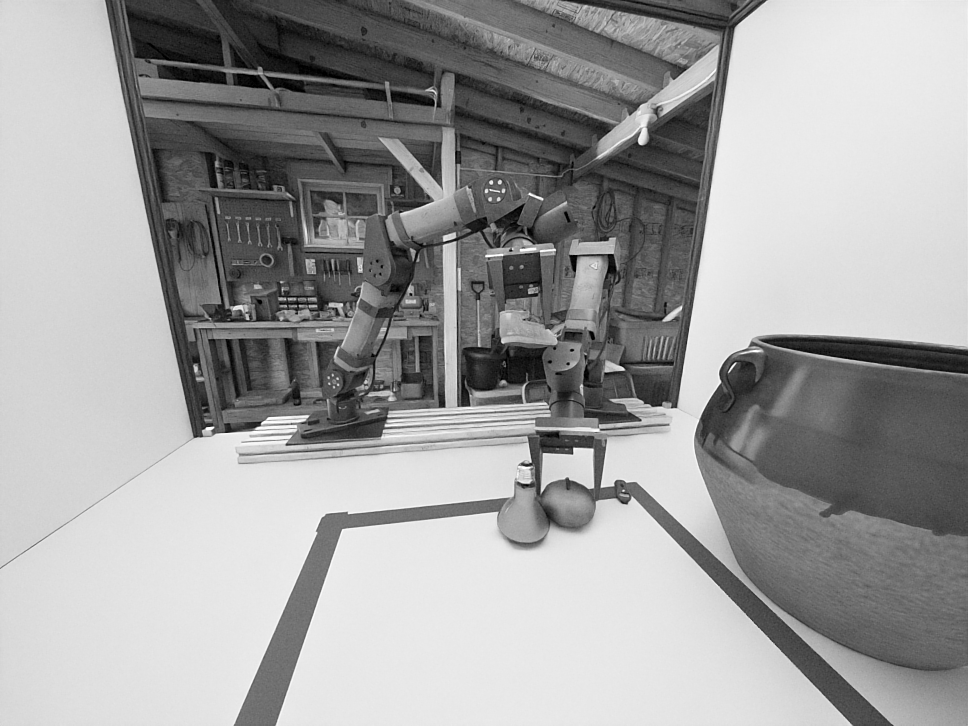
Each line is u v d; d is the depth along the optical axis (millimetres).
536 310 3444
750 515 348
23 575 406
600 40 1725
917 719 278
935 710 284
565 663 323
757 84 746
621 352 3143
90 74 554
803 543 305
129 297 624
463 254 3257
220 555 446
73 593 385
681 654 331
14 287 442
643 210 3502
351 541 476
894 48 525
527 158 3125
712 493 413
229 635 343
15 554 432
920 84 499
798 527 303
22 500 443
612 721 279
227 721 274
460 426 777
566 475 652
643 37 1688
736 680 309
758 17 736
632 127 2109
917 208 509
